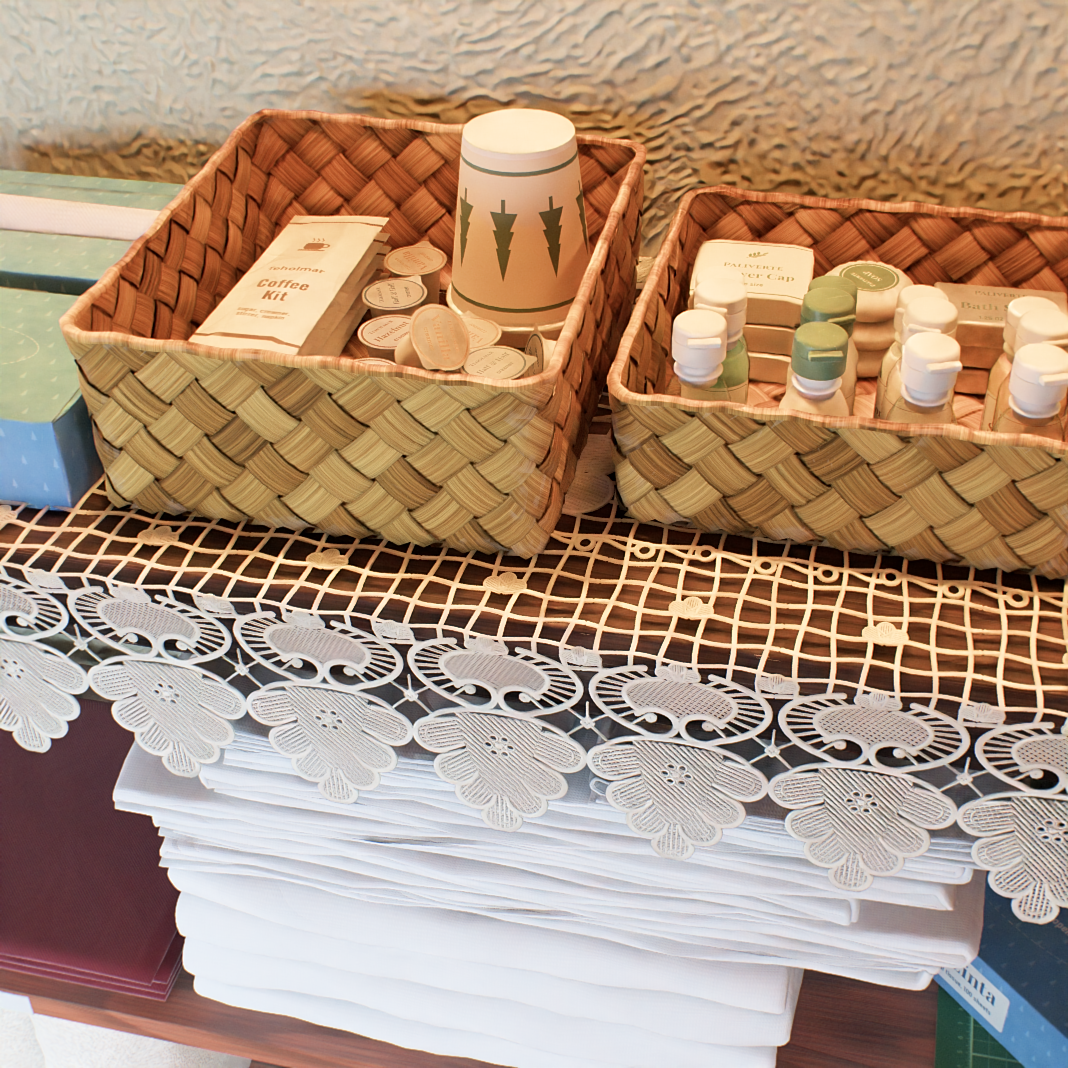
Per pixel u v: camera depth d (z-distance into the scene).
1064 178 0.829
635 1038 0.872
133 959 0.958
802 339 0.660
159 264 0.768
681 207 0.817
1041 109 0.812
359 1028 0.917
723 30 0.825
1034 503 0.660
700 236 0.852
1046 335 0.665
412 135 0.855
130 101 0.930
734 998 0.820
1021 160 0.829
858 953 0.799
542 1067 0.903
